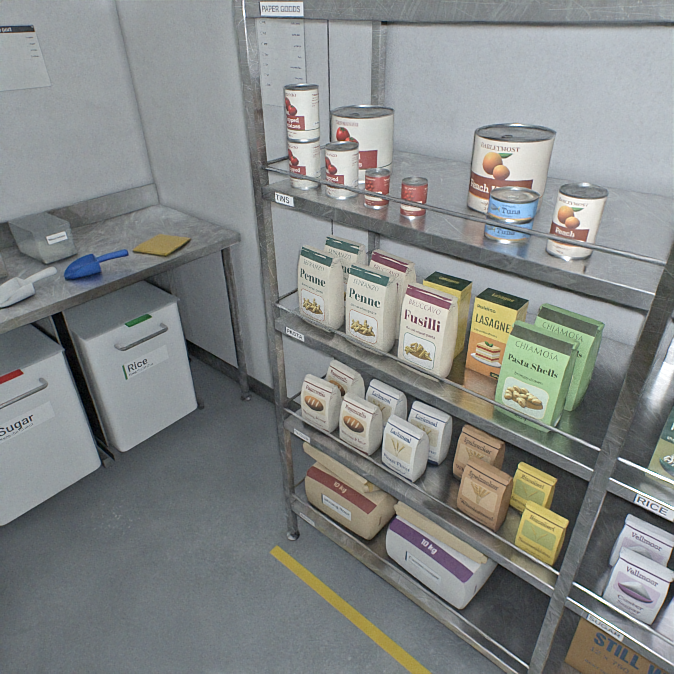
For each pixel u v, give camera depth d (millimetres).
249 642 1734
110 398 2125
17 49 2006
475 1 816
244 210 2213
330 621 1785
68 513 2177
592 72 1193
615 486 1008
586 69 1198
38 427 1938
